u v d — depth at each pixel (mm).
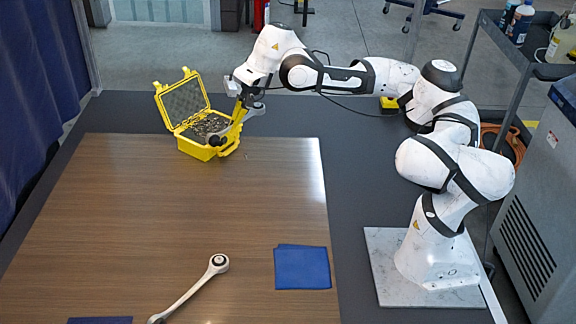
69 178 1494
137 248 1274
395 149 1686
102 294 1153
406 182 1541
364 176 1558
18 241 1282
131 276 1199
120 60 3855
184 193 1457
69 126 3072
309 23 4643
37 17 1500
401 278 1214
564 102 1698
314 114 1855
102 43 4104
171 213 1385
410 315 1139
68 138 1669
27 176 1476
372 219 1398
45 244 1274
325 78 1251
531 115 3390
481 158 993
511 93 3643
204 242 1300
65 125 3080
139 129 1730
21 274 1192
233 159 1602
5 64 1314
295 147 1671
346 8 5018
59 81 1659
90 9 4277
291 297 1166
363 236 1342
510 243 2067
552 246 1758
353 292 1187
